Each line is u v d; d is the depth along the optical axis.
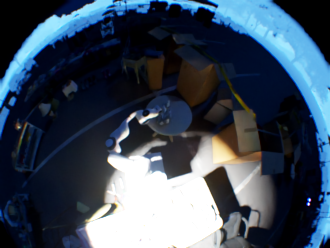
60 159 1.682
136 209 1.057
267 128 1.267
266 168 0.892
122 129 0.906
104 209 1.308
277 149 1.072
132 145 1.946
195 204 1.134
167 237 0.993
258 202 1.957
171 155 1.984
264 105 2.724
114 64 2.390
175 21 4.074
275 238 1.722
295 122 1.437
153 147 1.980
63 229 1.304
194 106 2.272
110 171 1.799
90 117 1.968
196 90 1.773
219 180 1.977
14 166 0.682
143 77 2.330
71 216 1.451
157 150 1.976
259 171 2.131
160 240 0.996
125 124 0.928
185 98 2.228
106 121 1.989
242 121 1.063
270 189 2.069
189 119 1.486
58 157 1.681
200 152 2.055
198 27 4.064
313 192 2.468
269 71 3.886
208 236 1.701
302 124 1.392
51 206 1.377
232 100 1.426
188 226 1.044
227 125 1.672
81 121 1.925
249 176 2.070
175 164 1.956
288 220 1.873
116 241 0.888
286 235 1.728
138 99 2.168
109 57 2.409
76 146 1.801
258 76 3.227
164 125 1.425
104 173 1.776
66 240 1.130
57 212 1.384
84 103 2.025
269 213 1.916
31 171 1.408
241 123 1.067
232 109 1.598
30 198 1.201
